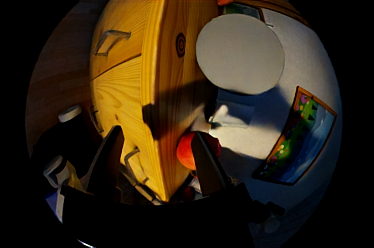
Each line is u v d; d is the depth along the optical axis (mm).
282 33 132
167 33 68
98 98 279
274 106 311
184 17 73
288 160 296
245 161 484
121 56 111
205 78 212
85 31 190
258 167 441
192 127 224
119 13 78
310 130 180
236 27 78
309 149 188
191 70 138
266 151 391
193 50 123
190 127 211
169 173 179
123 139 75
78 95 381
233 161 530
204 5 91
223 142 528
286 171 308
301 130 225
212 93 331
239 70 106
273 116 327
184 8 63
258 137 403
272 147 364
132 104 130
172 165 181
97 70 215
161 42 68
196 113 221
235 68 108
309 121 181
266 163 385
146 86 87
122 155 304
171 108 121
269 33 55
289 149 288
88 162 414
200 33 108
